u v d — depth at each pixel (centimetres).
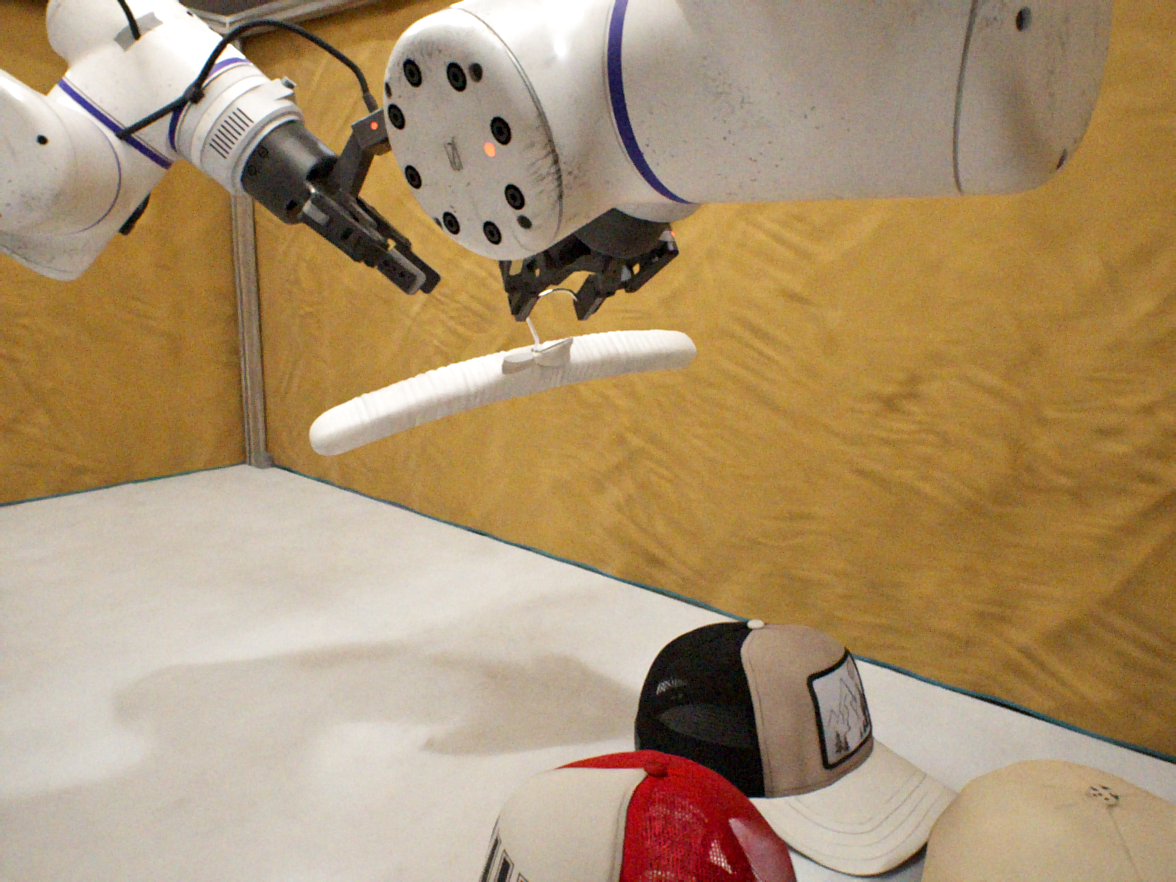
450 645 93.8
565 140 31.6
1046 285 76.6
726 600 103.5
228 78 68.9
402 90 33.9
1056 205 75.2
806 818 62.8
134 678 84.8
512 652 92.6
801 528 95.9
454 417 131.3
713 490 102.8
